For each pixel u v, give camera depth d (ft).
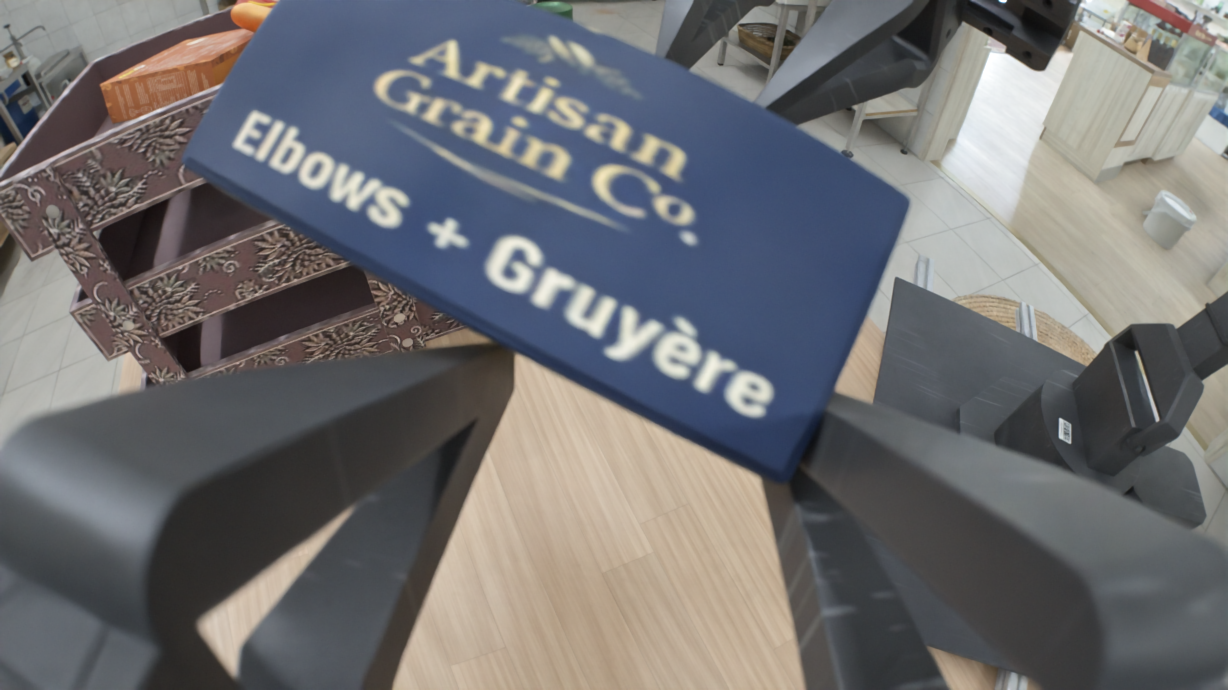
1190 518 1.083
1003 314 6.063
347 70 0.223
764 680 1.129
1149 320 6.396
